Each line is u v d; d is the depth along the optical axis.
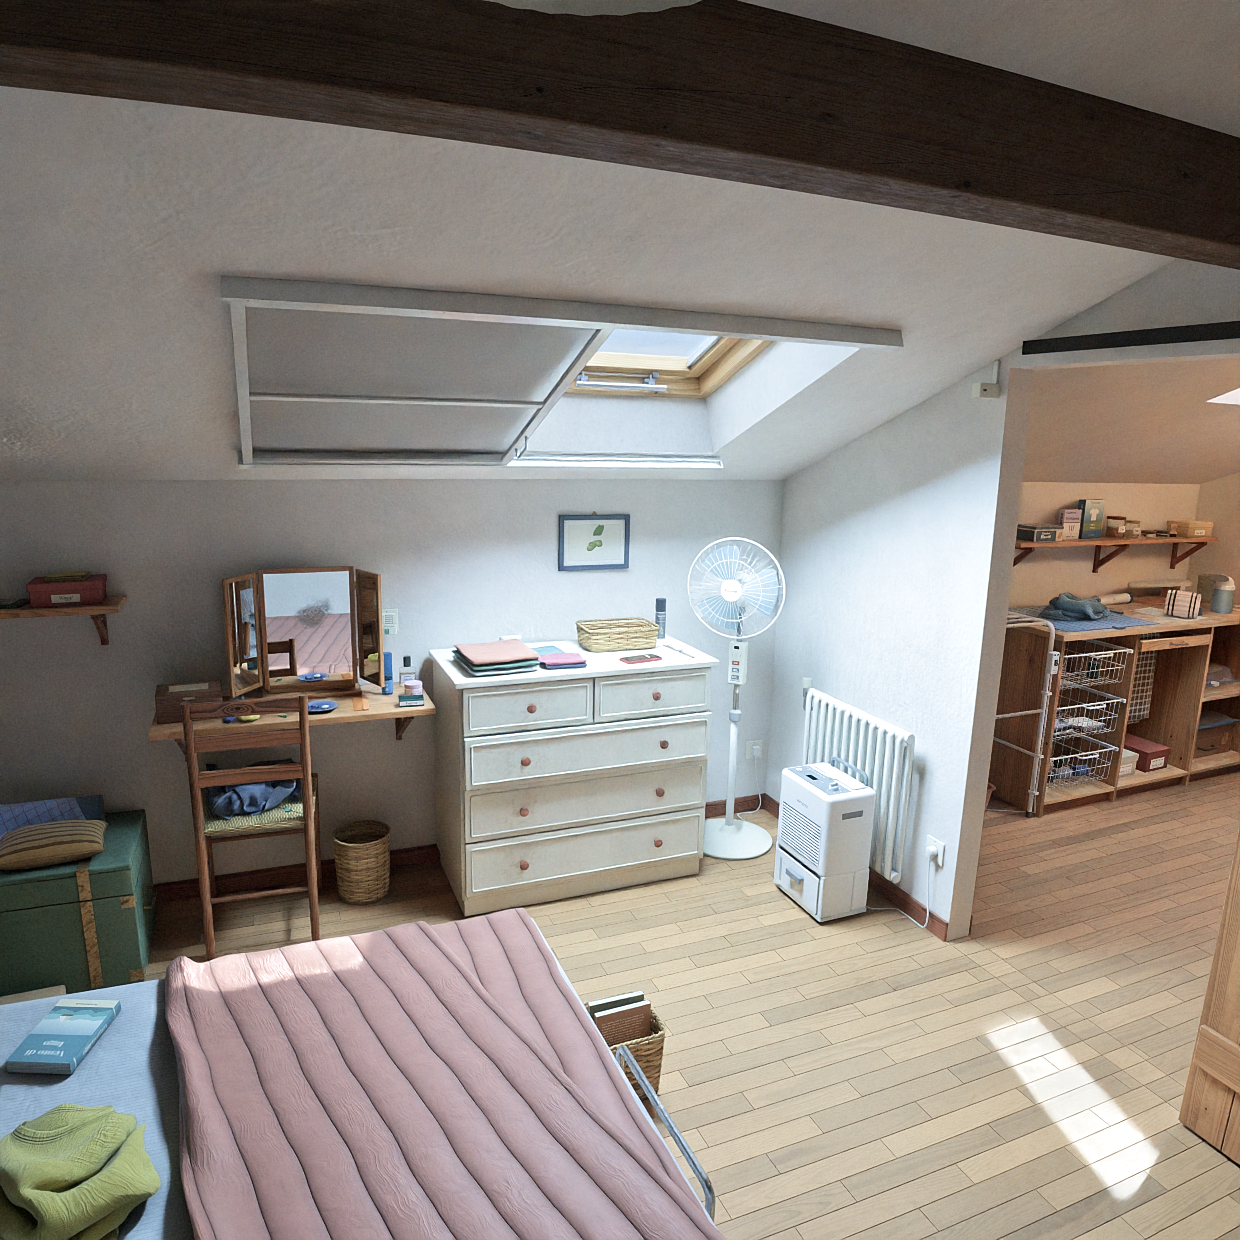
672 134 1.203
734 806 4.007
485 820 3.029
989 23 1.286
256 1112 1.494
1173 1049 2.449
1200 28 1.328
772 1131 2.150
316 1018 1.751
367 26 1.033
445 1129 1.476
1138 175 1.545
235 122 1.319
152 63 0.959
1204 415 3.494
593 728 3.098
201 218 1.542
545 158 1.499
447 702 3.101
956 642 2.895
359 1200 1.326
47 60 0.940
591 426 3.127
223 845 3.175
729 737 3.936
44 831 2.538
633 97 1.173
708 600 3.757
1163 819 4.017
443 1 1.059
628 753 3.172
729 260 1.912
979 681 2.820
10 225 1.483
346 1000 1.812
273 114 1.121
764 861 3.566
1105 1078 2.336
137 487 2.845
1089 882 3.424
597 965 2.835
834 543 3.484
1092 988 2.740
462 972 1.915
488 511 3.315
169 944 2.866
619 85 1.162
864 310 2.230
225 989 1.829
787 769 3.253
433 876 3.380
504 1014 1.778
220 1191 1.321
